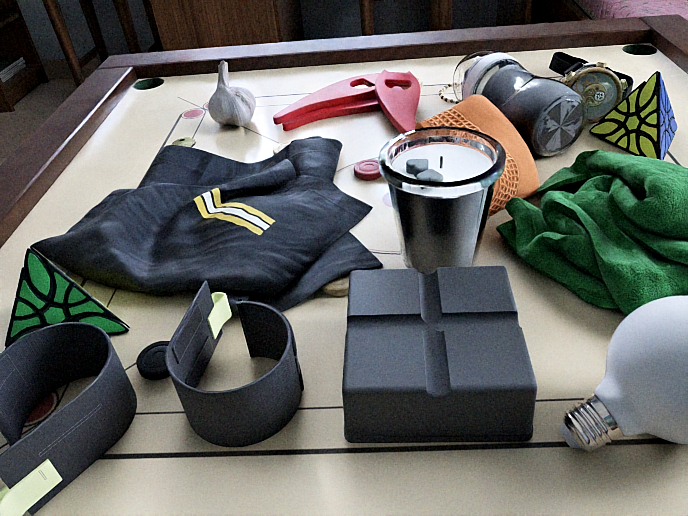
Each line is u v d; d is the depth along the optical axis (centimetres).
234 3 182.0
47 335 36.7
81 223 55.0
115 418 34.7
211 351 40.0
